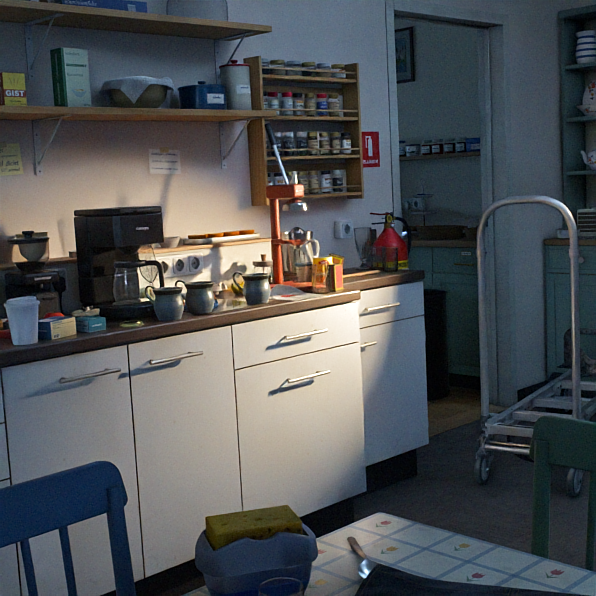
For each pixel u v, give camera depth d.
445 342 5.476
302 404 3.212
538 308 5.311
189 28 3.325
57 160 3.175
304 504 3.244
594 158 5.274
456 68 6.086
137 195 3.405
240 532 1.181
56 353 2.534
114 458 2.696
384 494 3.873
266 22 3.791
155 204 3.462
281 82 3.865
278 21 3.836
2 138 3.035
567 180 5.376
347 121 4.112
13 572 2.494
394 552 1.374
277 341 3.116
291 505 3.201
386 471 3.957
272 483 3.134
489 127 5.040
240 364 3.009
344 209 4.165
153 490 2.797
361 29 4.181
